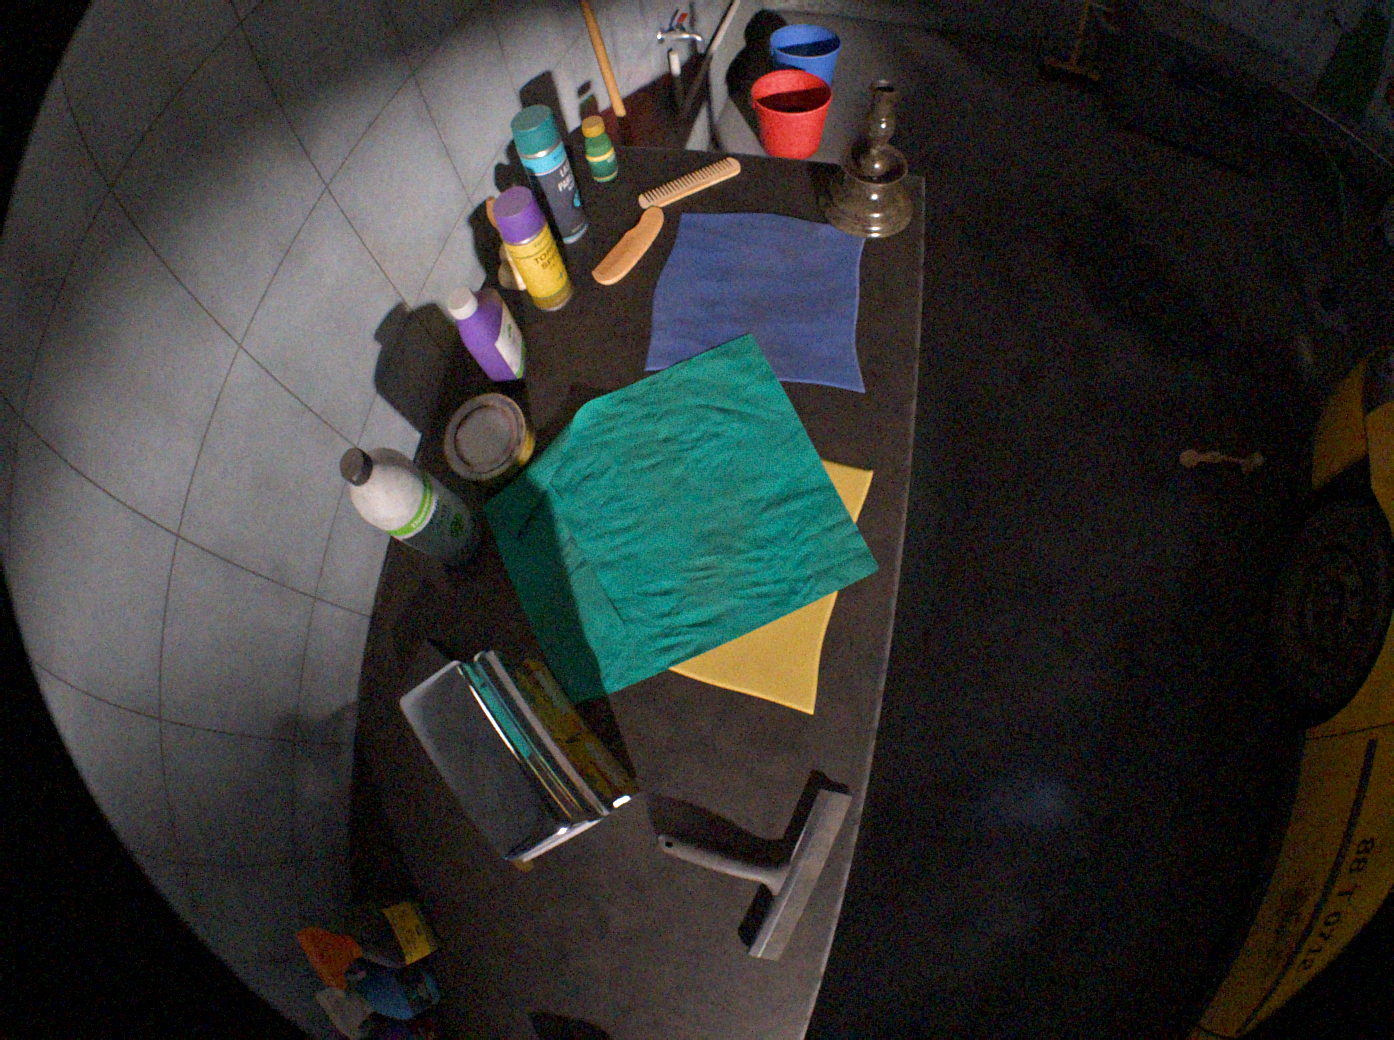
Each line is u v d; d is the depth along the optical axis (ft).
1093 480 5.512
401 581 2.287
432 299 2.581
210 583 1.256
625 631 2.235
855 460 2.556
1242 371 6.061
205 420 1.265
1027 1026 2.851
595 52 3.448
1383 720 2.203
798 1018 1.447
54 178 0.384
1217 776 4.026
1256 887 2.718
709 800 1.953
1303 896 1.850
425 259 2.460
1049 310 6.366
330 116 1.590
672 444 2.579
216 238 1.202
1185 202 7.295
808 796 1.963
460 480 2.502
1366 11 4.431
